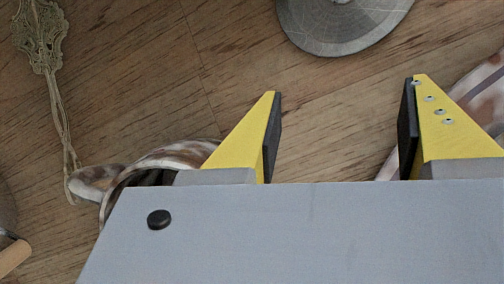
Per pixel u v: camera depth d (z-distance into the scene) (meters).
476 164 0.095
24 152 0.354
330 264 0.080
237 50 0.250
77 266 0.397
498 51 0.189
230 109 0.269
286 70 0.245
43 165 0.353
